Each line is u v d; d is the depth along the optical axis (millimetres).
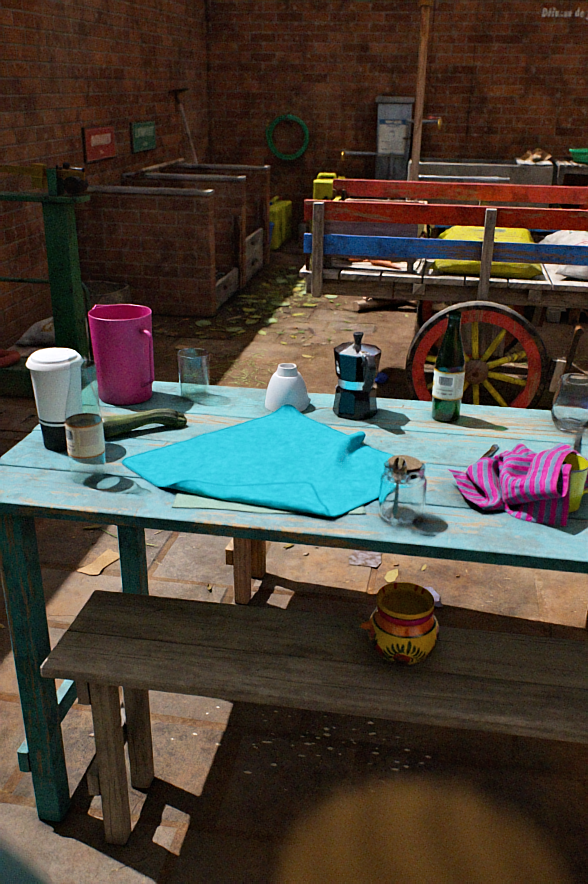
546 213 3121
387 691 1341
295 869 154
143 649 1431
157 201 4860
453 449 1511
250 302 5451
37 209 4533
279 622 1509
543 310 4129
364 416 1637
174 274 5018
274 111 7386
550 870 154
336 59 7130
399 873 152
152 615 1523
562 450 1308
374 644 1381
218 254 5739
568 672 1391
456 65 6981
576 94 6912
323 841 158
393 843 158
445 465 1446
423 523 1256
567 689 1351
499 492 1302
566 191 3818
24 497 1316
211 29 7207
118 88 5471
